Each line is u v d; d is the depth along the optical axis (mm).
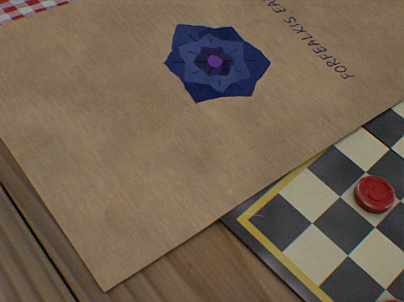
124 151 448
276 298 400
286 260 412
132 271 397
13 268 390
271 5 553
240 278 405
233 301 395
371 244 426
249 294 399
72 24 509
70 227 410
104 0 530
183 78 493
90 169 437
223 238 420
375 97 501
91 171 436
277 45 527
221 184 441
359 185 442
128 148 450
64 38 499
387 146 477
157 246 408
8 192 421
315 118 484
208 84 493
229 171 448
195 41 516
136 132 459
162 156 450
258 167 451
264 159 456
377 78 515
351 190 449
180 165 447
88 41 502
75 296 388
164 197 431
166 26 522
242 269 409
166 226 418
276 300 399
